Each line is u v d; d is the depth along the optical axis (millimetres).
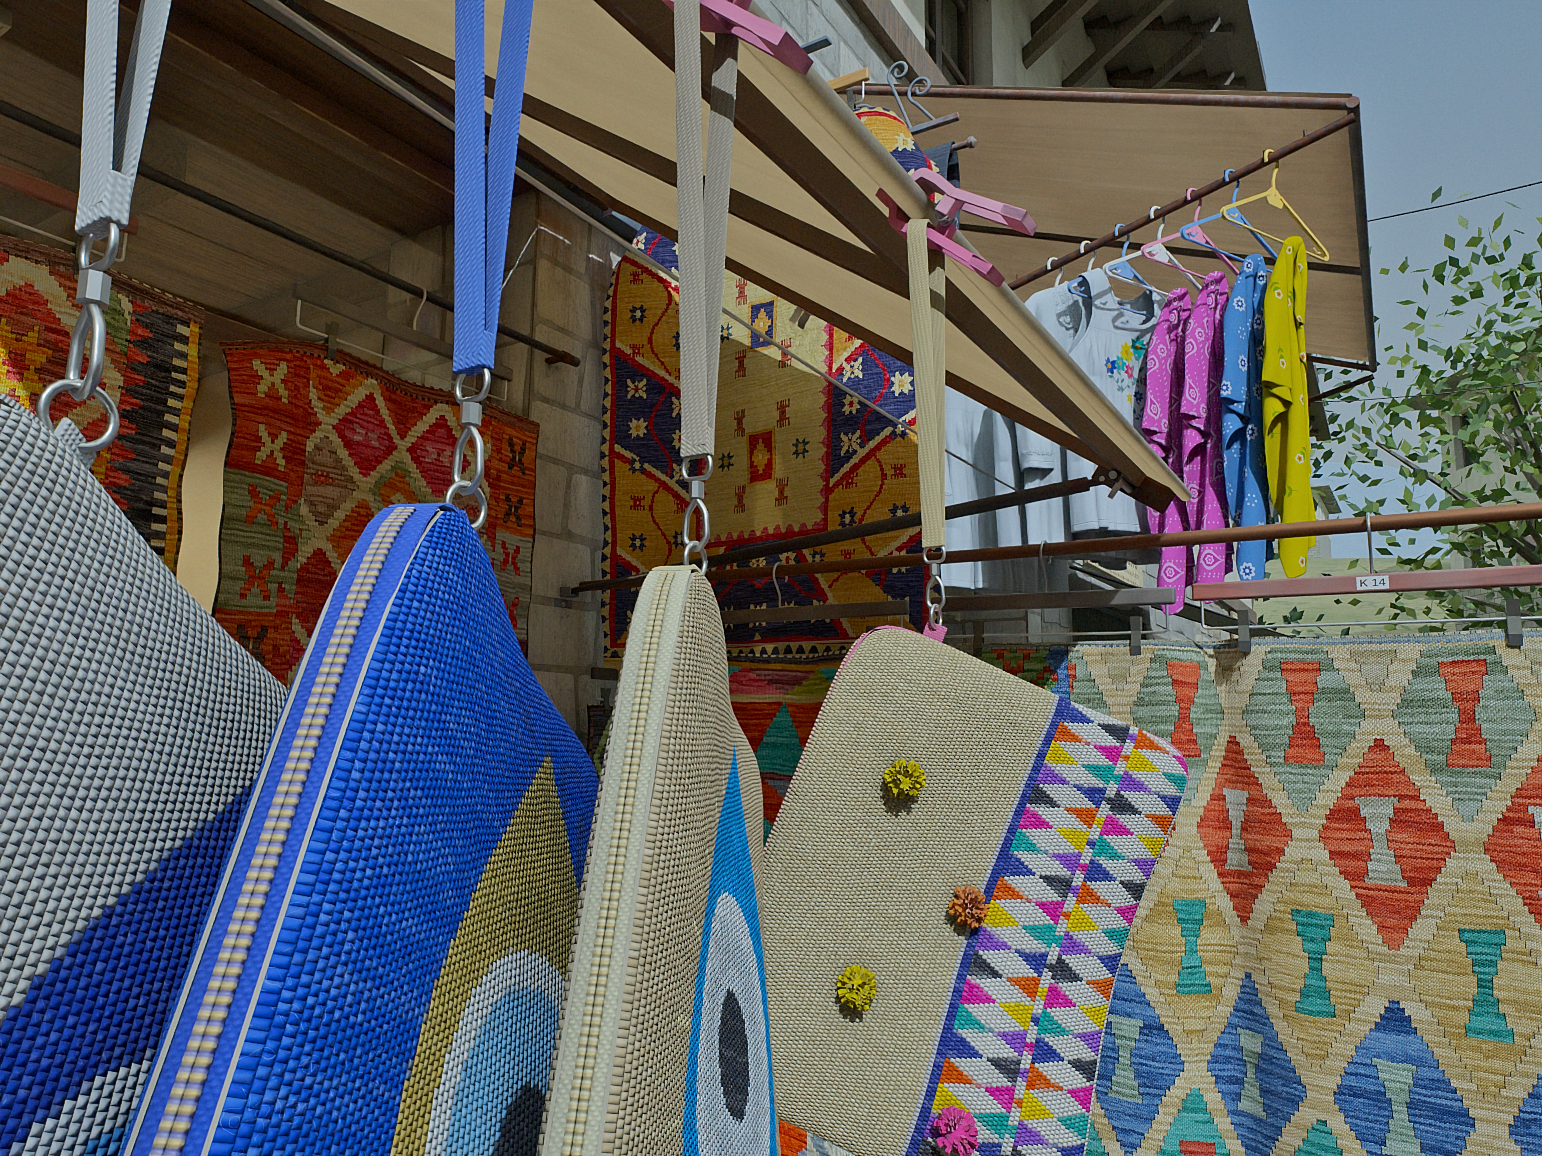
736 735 431
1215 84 6060
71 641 179
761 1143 366
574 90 872
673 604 319
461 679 242
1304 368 2161
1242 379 2169
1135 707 1363
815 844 528
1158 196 2912
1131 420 2288
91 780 181
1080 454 1391
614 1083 245
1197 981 1299
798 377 1812
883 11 3288
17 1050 160
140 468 1239
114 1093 178
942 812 536
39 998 165
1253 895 1274
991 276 563
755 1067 377
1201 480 2225
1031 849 539
